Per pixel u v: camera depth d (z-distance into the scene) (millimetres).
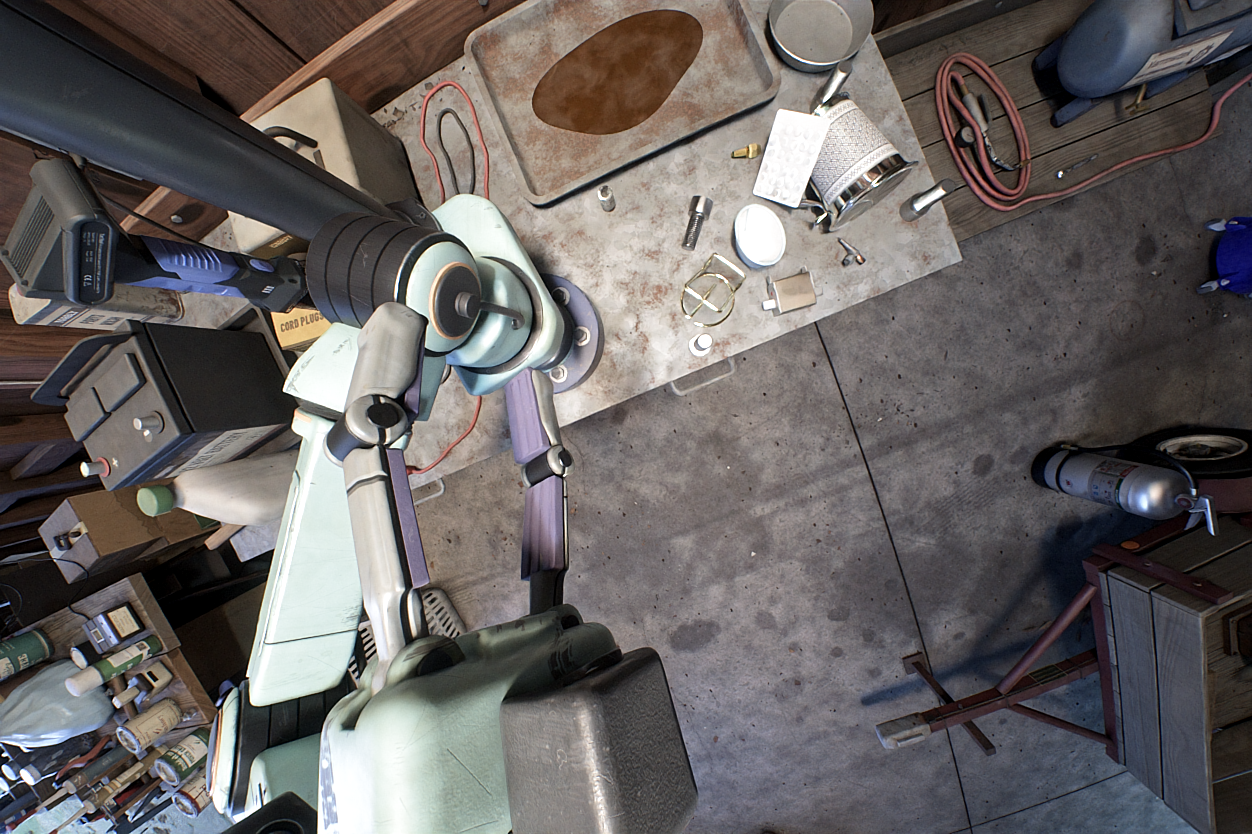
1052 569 1313
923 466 1316
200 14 341
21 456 964
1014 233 1170
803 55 408
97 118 106
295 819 76
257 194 171
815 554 1406
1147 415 1194
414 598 61
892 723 1186
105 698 971
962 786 1489
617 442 1426
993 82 761
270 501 431
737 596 1464
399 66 428
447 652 57
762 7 408
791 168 395
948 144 800
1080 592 1008
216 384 441
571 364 448
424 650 55
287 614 161
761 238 444
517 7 411
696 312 466
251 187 166
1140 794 1404
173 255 234
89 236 175
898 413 1300
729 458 1389
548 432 115
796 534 1403
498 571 1563
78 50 95
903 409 1296
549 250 477
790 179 402
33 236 169
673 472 1420
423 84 462
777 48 402
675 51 422
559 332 325
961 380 1259
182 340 420
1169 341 1149
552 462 109
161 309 519
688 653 1524
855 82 409
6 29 81
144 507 342
